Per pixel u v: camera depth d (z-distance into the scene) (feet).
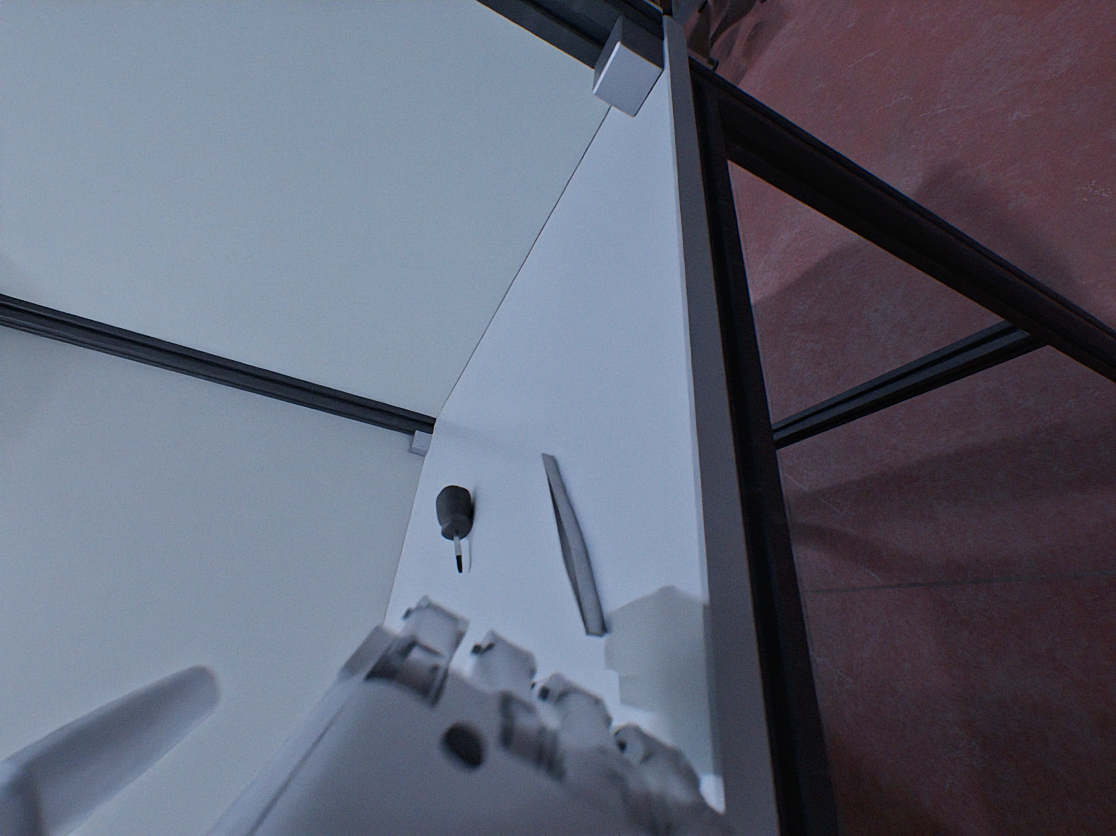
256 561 2.534
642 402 0.659
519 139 1.400
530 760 0.218
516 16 1.025
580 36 1.046
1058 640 1.866
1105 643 1.753
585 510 0.726
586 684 0.586
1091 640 1.787
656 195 0.824
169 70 1.340
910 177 3.075
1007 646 1.998
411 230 1.760
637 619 0.529
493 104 1.319
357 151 1.497
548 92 1.274
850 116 3.728
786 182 1.273
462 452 1.884
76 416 2.478
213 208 1.777
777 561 0.546
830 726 2.559
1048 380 2.126
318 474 2.853
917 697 2.237
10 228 2.008
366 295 2.129
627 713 0.498
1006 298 1.570
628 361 0.737
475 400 1.955
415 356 2.540
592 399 0.826
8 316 2.434
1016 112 2.584
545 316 1.291
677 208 0.738
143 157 1.611
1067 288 2.158
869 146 3.464
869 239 1.401
